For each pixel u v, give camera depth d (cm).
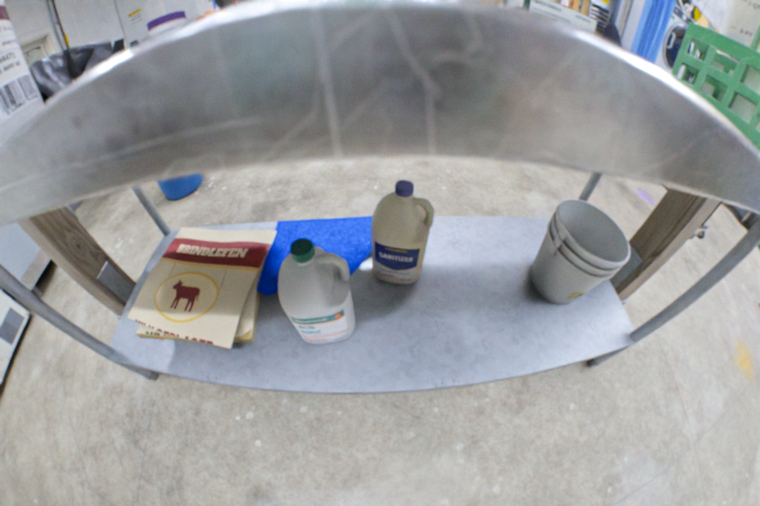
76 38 101.9
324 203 140.0
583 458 55.8
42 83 12.2
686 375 63.9
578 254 52.6
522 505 50.0
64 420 50.8
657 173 5.7
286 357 60.3
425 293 72.8
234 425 67.7
